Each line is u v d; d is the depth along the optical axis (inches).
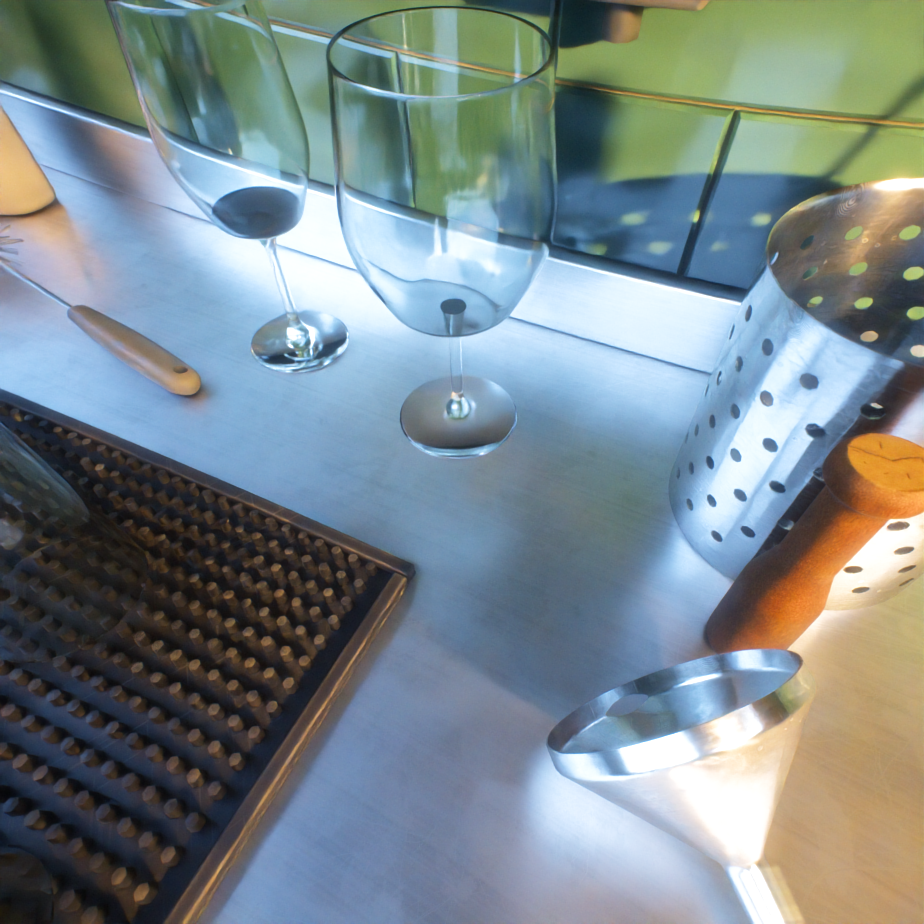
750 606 10.15
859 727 10.97
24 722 10.87
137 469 14.59
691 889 9.56
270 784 10.09
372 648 11.82
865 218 11.03
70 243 20.83
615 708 11.08
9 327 18.09
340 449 15.08
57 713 11.19
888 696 11.30
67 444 15.13
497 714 11.03
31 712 11.23
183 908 9.22
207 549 13.17
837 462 7.76
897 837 10.03
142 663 11.41
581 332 17.49
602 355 17.21
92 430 15.04
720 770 7.61
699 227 14.56
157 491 14.19
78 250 20.59
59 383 16.65
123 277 19.70
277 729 10.85
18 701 11.36
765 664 10.12
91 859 9.65
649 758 7.61
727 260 14.60
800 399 9.16
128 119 20.65
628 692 11.24
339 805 10.23
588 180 14.75
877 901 9.56
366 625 11.70
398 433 15.40
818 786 10.40
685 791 7.77
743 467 10.73
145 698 11.20
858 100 11.73
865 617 12.20
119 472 14.23
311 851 9.87
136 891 9.39
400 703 11.17
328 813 10.17
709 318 15.40
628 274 15.64
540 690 11.28
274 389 16.48
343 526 13.61
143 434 15.48
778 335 9.13
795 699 7.89
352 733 10.88
